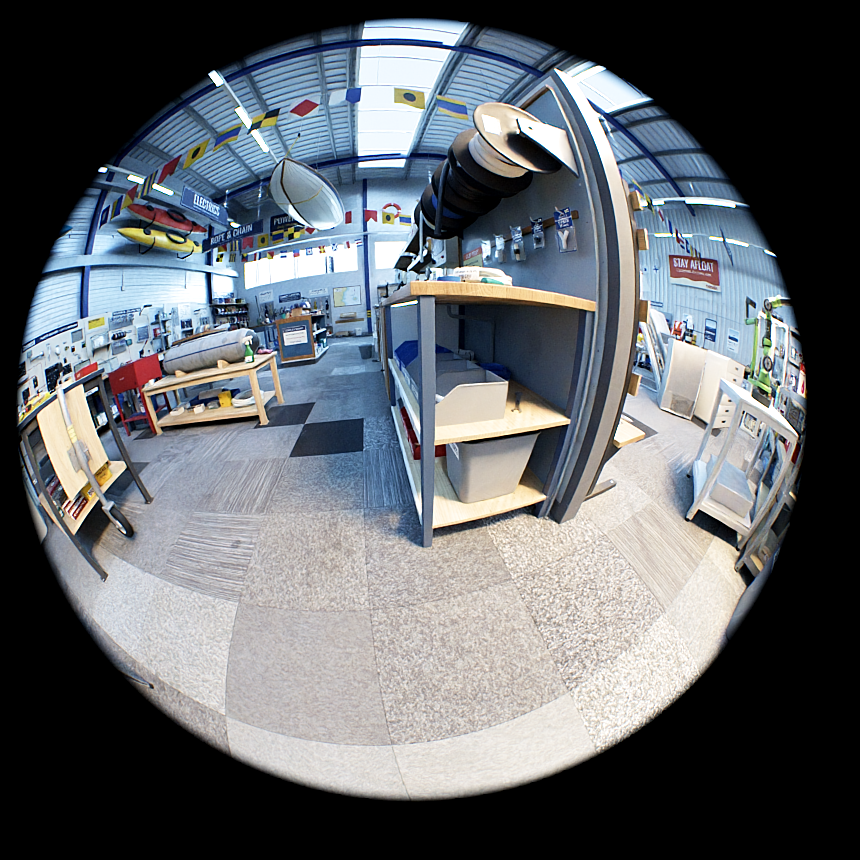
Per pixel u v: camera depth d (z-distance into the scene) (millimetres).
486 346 1373
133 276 2086
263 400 2052
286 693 263
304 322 3773
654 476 971
